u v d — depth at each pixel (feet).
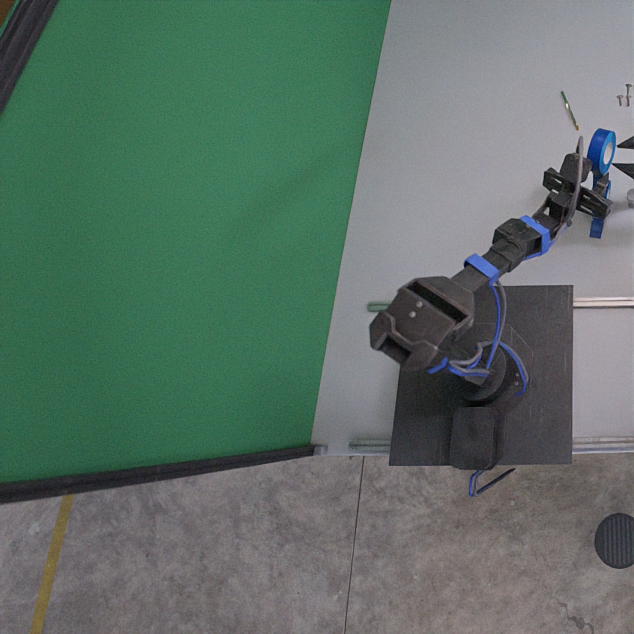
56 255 1.675
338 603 5.299
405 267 3.622
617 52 4.330
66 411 1.690
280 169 2.952
